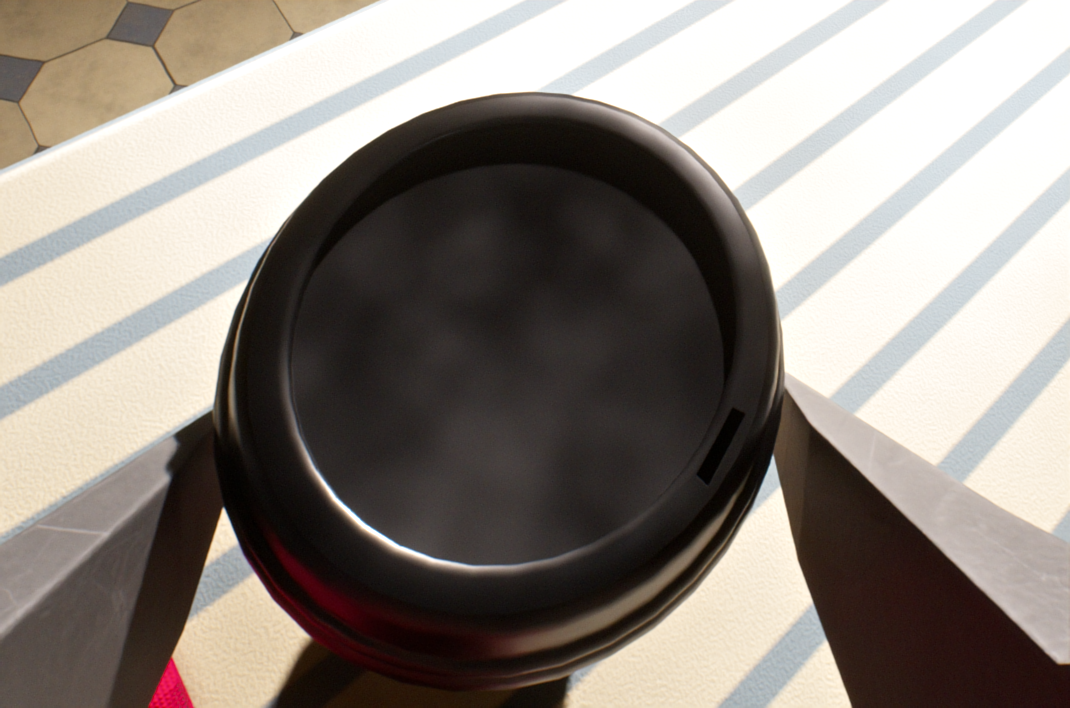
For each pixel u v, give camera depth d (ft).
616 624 0.296
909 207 0.778
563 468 0.297
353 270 0.324
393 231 0.335
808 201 0.761
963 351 0.712
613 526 0.289
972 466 0.662
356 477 0.286
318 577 0.268
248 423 0.285
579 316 0.328
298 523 0.271
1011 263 0.767
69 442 0.555
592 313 0.330
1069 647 0.220
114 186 0.649
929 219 0.775
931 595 0.264
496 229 0.343
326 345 0.308
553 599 0.269
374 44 0.761
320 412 0.295
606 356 0.321
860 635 0.303
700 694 0.548
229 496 0.296
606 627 0.294
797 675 0.564
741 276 0.340
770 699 0.554
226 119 0.696
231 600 0.527
